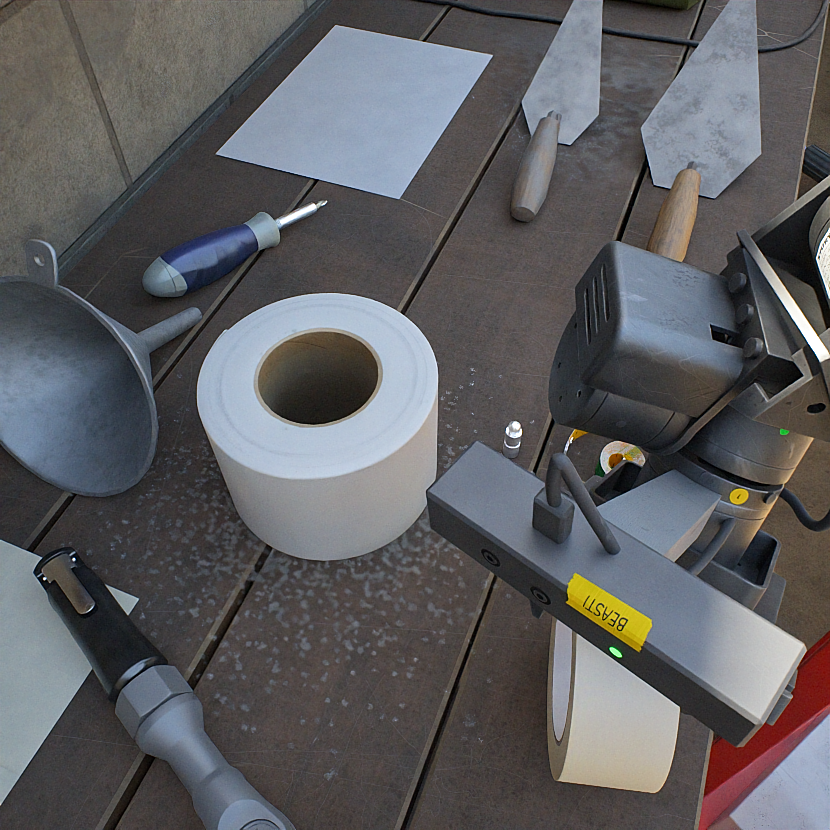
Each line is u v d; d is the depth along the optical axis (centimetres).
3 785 44.5
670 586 24.0
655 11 100.1
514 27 97.7
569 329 34.0
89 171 74.7
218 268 67.9
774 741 68.9
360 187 77.9
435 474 56.1
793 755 102.5
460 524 26.5
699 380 28.5
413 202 76.6
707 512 30.8
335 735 46.3
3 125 63.9
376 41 95.6
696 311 28.9
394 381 48.9
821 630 138.7
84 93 71.2
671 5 98.9
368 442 46.1
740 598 32.6
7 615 50.7
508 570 26.3
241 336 51.4
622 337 27.4
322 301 53.4
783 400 26.8
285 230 74.2
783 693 32.3
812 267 30.8
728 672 22.3
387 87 89.2
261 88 89.6
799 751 102.8
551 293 68.8
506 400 61.5
